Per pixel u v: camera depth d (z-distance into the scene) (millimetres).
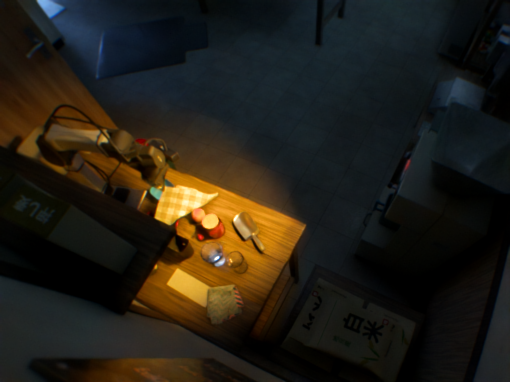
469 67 1853
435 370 1176
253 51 2603
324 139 2276
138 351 357
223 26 2724
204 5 2726
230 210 1166
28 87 1245
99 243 452
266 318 1650
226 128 2290
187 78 2472
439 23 2855
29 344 203
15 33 1103
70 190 594
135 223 573
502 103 1122
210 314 1021
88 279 534
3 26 1055
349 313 1317
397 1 2958
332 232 2027
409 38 2743
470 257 1346
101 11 2806
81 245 418
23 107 1263
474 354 933
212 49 2605
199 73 2494
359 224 2052
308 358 1383
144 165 805
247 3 2863
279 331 1816
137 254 553
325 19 2509
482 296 1069
